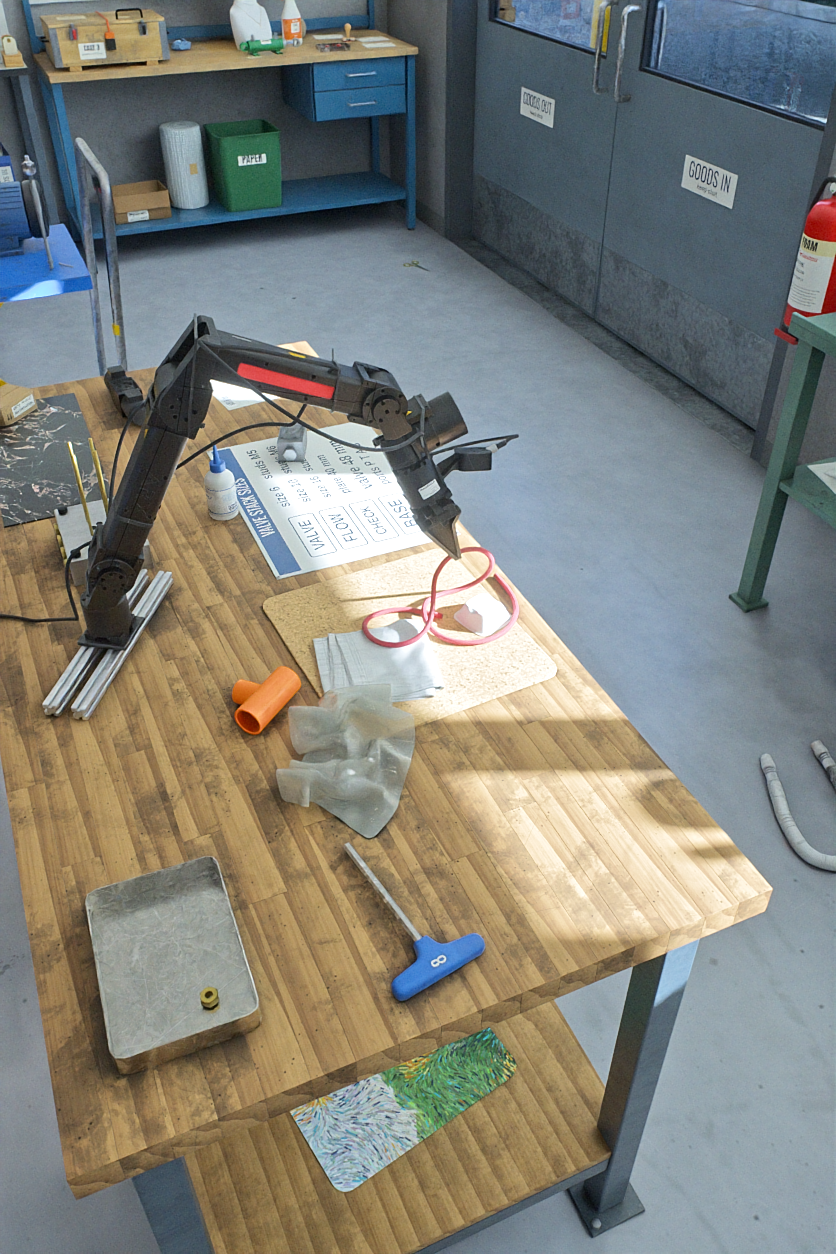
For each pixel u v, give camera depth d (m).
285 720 1.310
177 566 1.577
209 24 5.076
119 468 1.812
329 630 1.448
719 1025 1.901
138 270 5.029
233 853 1.142
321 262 5.122
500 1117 1.550
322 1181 1.477
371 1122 1.541
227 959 1.034
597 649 2.755
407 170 5.332
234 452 1.853
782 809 2.271
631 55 3.822
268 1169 1.490
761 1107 1.781
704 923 1.086
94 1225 1.631
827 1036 1.884
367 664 1.377
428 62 5.084
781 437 2.582
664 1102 1.787
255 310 4.627
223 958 1.035
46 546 1.619
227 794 1.211
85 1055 0.956
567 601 2.923
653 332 4.131
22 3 4.695
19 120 4.944
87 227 3.214
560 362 4.194
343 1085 0.969
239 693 1.310
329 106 4.975
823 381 3.162
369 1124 1.539
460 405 3.888
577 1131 1.533
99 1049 0.961
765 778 2.388
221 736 1.287
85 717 1.305
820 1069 1.835
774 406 3.395
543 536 3.185
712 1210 1.649
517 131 4.716
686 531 3.209
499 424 3.768
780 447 2.595
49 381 4.047
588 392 3.977
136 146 5.259
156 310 4.626
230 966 1.028
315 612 1.480
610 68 3.959
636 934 1.060
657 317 4.081
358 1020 0.984
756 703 2.589
